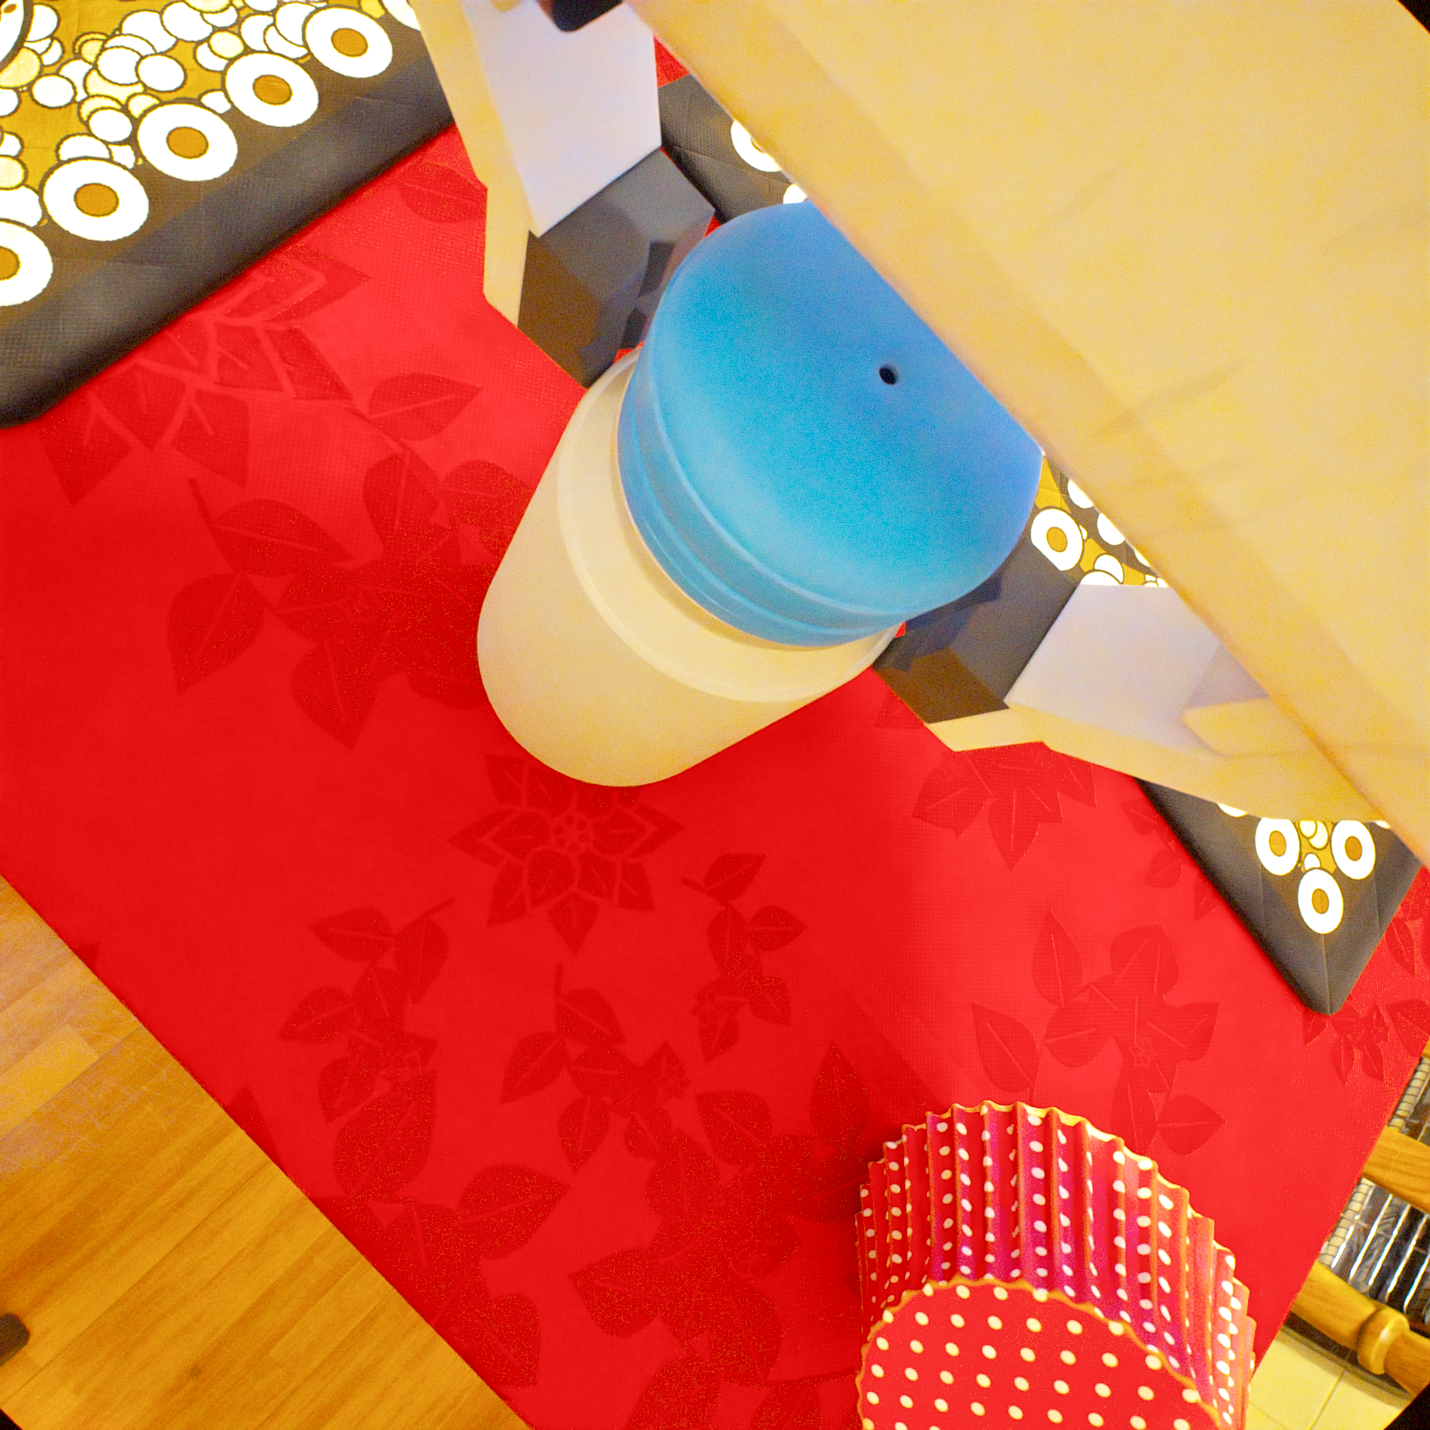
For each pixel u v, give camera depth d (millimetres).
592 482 78
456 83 57
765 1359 150
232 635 139
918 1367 114
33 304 133
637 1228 146
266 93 152
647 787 160
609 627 79
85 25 143
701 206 72
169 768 133
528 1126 143
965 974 177
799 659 81
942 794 182
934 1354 112
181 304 142
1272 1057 203
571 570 79
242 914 133
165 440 141
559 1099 145
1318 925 209
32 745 127
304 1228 747
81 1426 666
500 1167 141
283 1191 746
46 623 130
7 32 138
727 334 55
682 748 111
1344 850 217
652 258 72
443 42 54
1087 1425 104
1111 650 72
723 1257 151
